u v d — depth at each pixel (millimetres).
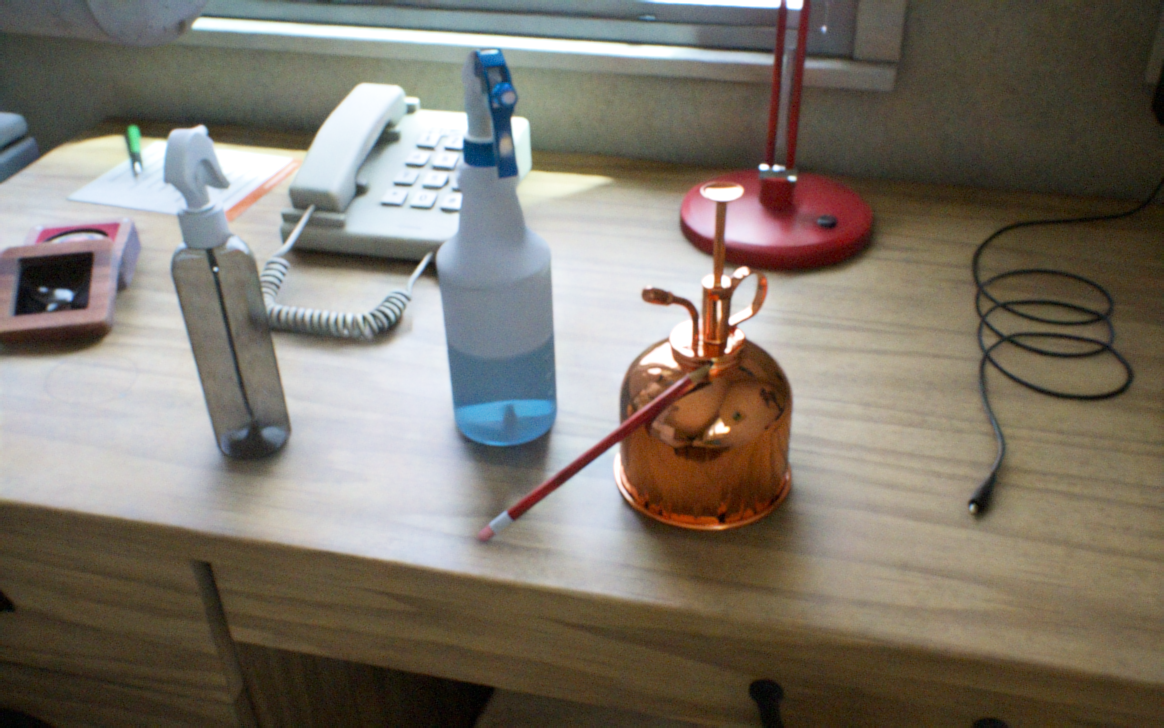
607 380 821
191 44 1181
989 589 644
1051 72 1026
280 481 732
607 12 1101
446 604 698
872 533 684
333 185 959
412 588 676
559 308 904
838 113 1092
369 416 789
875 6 1017
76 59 1254
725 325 666
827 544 676
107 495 723
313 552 679
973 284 926
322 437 770
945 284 927
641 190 1081
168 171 633
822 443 756
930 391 804
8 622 819
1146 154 1047
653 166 1126
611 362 840
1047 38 1010
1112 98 1026
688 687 690
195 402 806
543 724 927
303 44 1150
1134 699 594
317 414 792
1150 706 594
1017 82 1037
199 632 772
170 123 1237
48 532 726
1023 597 639
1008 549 671
